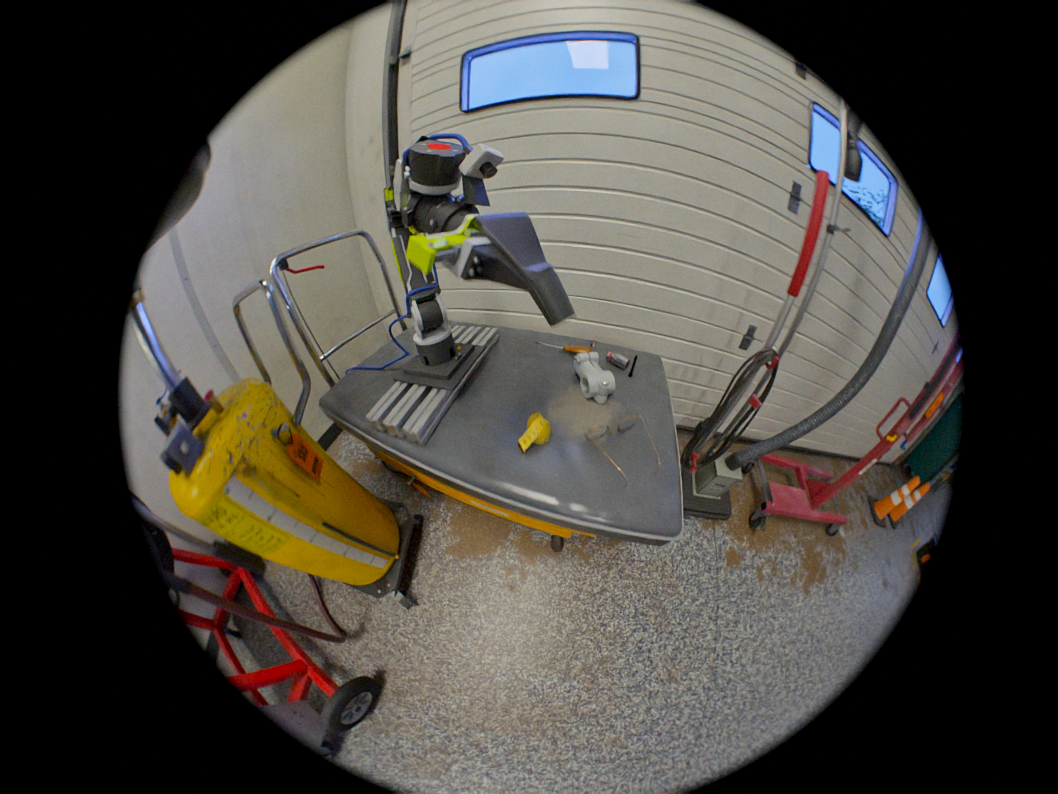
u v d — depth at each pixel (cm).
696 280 62.1
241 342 38.9
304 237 52.4
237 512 11.8
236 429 14.3
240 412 15.7
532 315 90.4
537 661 39.0
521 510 36.3
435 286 40.6
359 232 53.9
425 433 40.1
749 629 32.9
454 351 51.9
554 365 60.5
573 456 39.6
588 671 35.7
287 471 23.2
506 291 85.5
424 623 44.7
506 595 55.9
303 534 23.7
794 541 52.4
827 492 44.1
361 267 91.8
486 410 47.8
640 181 46.6
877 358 17.7
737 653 27.5
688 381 89.6
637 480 35.5
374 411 40.6
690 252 56.7
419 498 80.1
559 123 38.3
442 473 37.7
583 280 75.1
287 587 35.2
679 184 43.0
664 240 57.2
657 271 65.0
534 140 43.8
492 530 73.3
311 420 81.1
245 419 16.3
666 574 58.3
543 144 44.5
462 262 18.2
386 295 105.2
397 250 35.5
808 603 27.6
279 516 19.4
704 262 57.0
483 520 76.0
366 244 84.3
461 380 52.4
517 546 69.3
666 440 42.1
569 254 69.9
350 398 49.3
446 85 27.3
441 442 40.9
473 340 67.3
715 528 68.2
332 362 90.4
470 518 76.2
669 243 57.3
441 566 61.2
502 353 65.0
